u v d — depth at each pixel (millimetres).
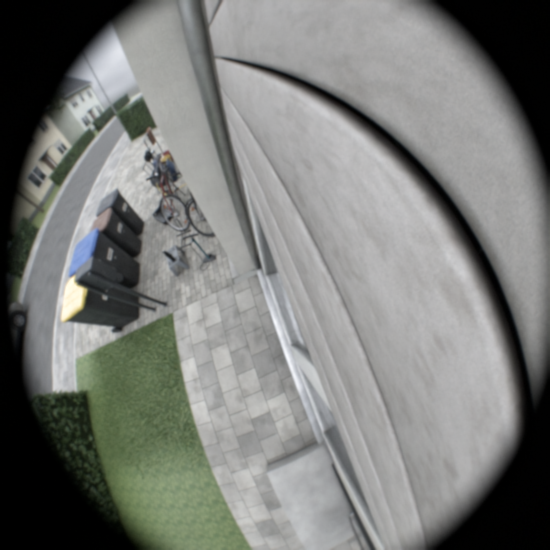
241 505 1136
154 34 199
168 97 418
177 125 539
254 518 1064
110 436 1172
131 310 1818
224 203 1114
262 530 985
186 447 1371
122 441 1216
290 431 1568
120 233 1866
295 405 1690
